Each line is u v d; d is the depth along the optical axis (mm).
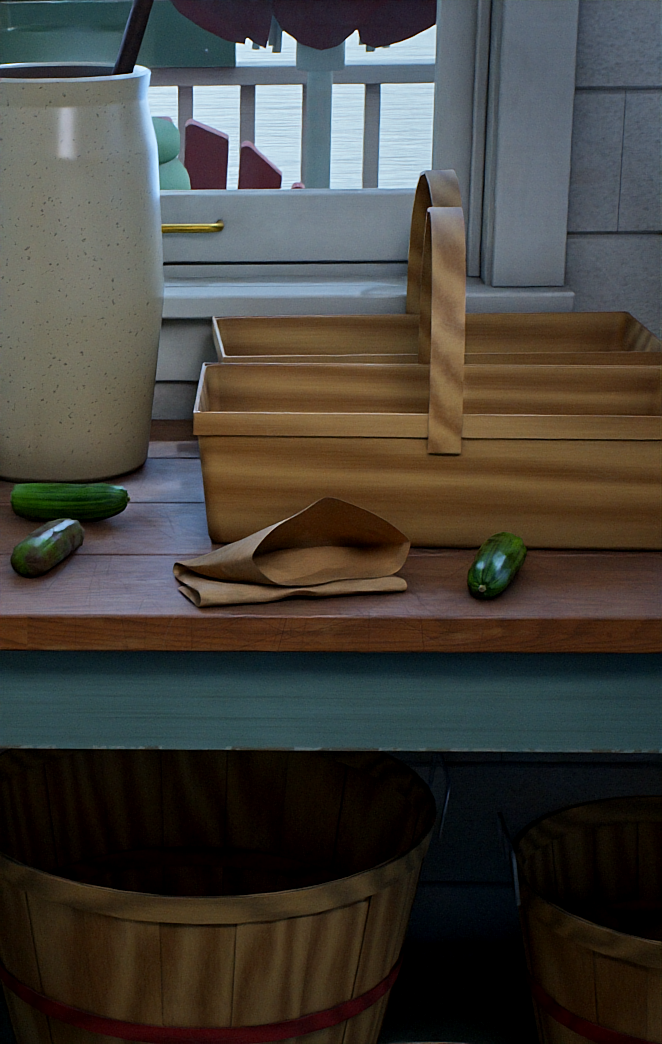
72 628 1750
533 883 2203
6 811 2240
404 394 2030
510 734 1780
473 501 1871
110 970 1976
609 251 2286
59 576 1840
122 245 2042
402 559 1800
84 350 2055
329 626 1735
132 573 1844
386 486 1874
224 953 1947
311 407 2043
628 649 1725
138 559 1880
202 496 2061
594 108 2246
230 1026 1983
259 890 2334
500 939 2517
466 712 1777
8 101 2009
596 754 2445
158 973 1960
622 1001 2006
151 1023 1987
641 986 1988
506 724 1778
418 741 1787
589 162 2261
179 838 2344
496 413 2024
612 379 2006
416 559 1866
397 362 2069
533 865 2203
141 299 2070
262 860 2327
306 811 2298
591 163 2262
